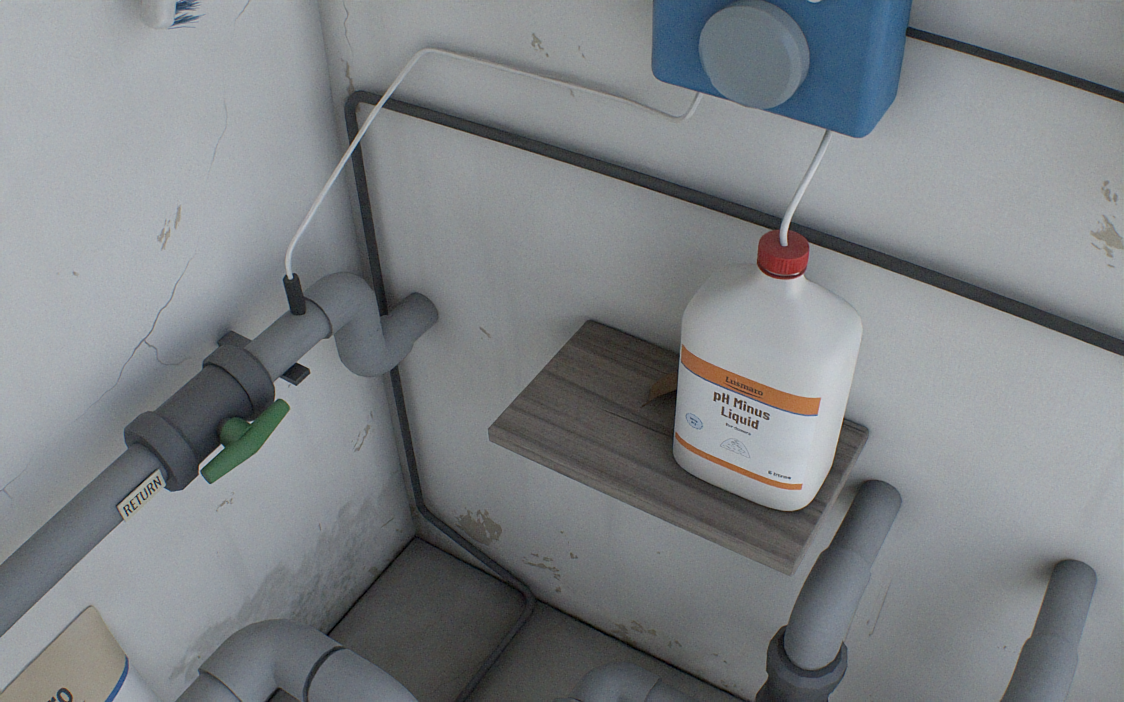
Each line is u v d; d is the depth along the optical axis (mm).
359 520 1577
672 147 968
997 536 1037
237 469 1274
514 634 1576
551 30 958
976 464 996
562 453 1027
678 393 950
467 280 1256
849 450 1022
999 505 1011
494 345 1306
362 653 1570
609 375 1107
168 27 932
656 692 1274
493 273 1221
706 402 922
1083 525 963
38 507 994
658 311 1112
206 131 1030
